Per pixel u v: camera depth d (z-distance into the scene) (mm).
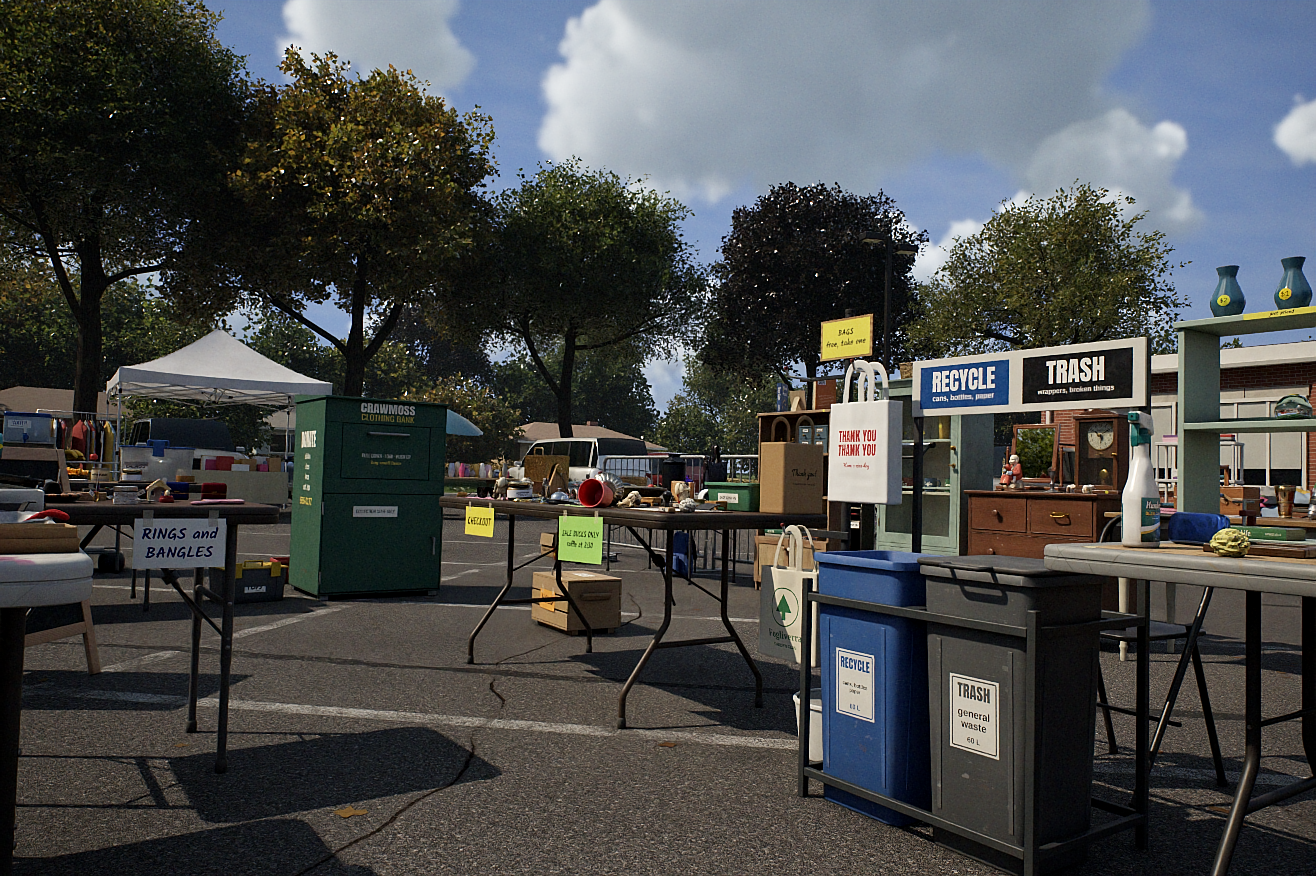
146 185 32046
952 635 2190
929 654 2247
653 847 2153
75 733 2926
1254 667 1761
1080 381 2405
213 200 32058
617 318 38119
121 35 30604
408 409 6396
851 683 2443
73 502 2519
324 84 32865
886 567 2339
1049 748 2064
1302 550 1652
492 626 5230
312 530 6182
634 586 7383
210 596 2779
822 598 2501
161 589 6382
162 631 4769
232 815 2275
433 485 6490
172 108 32300
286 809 2326
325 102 32681
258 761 2700
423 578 6436
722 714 3403
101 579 6837
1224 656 4948
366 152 29535
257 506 2609
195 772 2587
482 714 3303
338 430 6121
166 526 2465
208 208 31542
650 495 3918
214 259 33639
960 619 2144
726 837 2227
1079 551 1801
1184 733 3324
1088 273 32922
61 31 32514
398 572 6336
